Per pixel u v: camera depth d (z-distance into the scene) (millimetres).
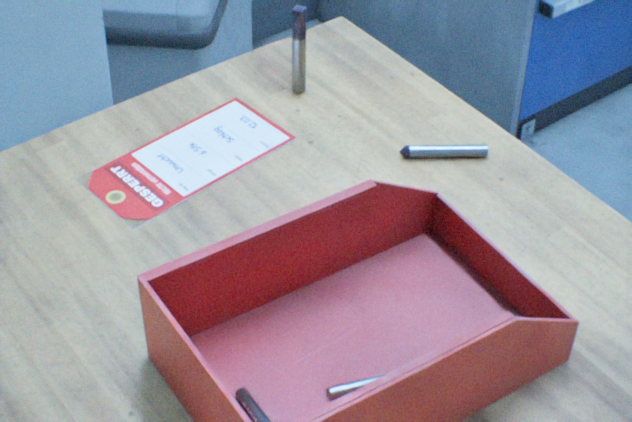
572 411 669
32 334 715
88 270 761
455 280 751
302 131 882
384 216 749
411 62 2448
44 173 841
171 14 1485
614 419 663
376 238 759
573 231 794
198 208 811
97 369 693
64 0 1060
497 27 2157
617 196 2204
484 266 746
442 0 2267
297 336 711
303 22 876
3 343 708
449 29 2287
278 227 687
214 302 703
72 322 723
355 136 878
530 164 853
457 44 2286
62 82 1115
